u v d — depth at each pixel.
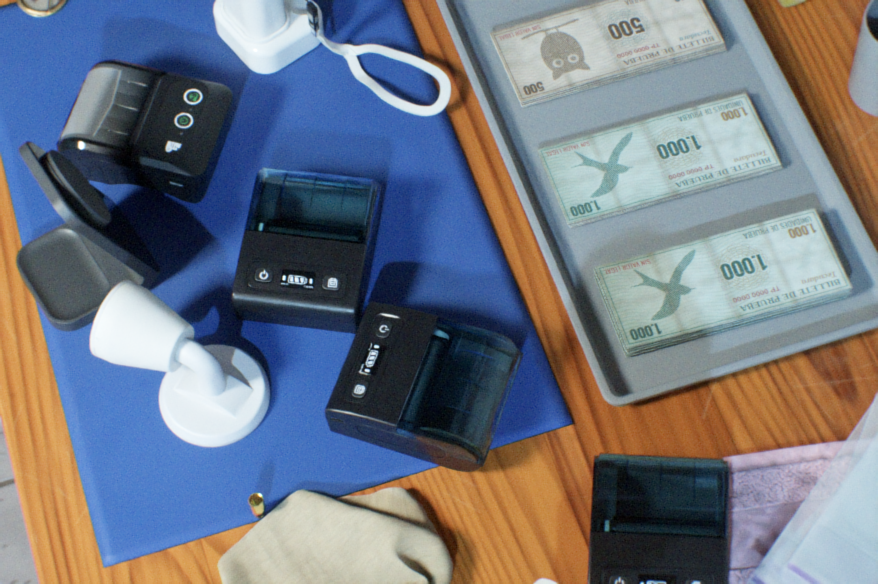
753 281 1.163
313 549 1.088
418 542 1.072
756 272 1.166
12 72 1.271
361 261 1.146
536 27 1.272
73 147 1.187
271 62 1.254
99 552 1.092
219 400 1.123
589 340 1.156
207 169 1.189
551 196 1.213
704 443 1.123
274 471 1.115
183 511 1.103
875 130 1.238
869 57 1.199
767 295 1.157
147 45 1.281
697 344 1.155
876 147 1.231
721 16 1.287
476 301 1.173
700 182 1.209
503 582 1.079
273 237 1.155
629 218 1.203
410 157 1.230
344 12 1.293
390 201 1.212
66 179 1.086
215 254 1.194
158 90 1.207
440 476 1.114
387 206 1.210
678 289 1.161
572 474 1.114
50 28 1.290
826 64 1.267
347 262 1.146
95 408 1.138
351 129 1.242
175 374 1.140
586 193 1.206
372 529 1.076
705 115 1.235
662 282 1.163
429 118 1.246
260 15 1.224
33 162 1.087
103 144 1.184
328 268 1.145
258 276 1.144
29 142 1.100
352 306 1.136
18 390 1.148
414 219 1.205
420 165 1.226
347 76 1.264
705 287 1.161
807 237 1.177
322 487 1.109
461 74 1.266
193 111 1.200
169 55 1.276
